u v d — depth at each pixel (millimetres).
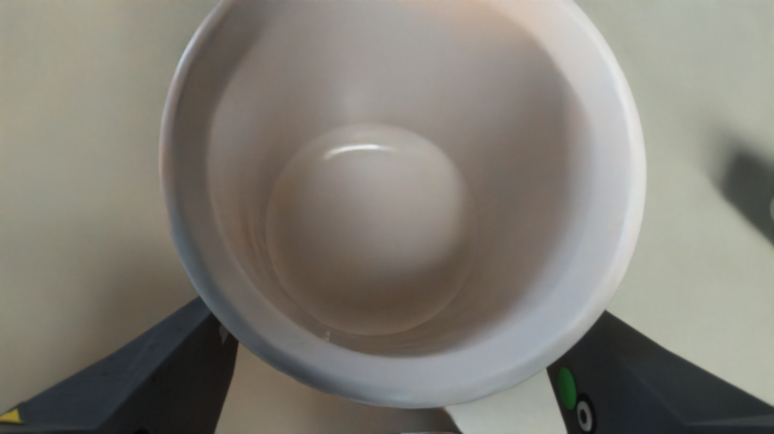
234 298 79
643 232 189
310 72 124
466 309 135
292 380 167
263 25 93
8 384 157
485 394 79
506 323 95
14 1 182
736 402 73
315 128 161
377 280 169
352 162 175
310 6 99
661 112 200
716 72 206
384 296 168
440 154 174
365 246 170
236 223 109
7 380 157
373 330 162
